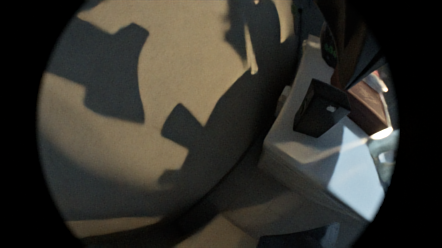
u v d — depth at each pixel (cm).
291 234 7.9
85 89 5.0
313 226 33.5
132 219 23.2
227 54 22.3
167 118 20.5
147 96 14.8
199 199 81.8
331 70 18.4
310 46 27.1
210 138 37.3
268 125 104.5
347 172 7.8
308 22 48.9
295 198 61.0
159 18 7.7
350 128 10.7
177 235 62.5
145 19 6.4
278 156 18.9
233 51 22.9
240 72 30.0
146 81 13.3
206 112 28.8
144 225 34.4
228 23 16.1
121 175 15.4
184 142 28.3
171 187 35.1
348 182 6.7
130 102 12.7
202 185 61.1
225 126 40.8
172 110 20.5
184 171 36.1
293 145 17.2
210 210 83.7
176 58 14.9
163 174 27.8
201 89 23.3
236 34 19.7
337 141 12.1
